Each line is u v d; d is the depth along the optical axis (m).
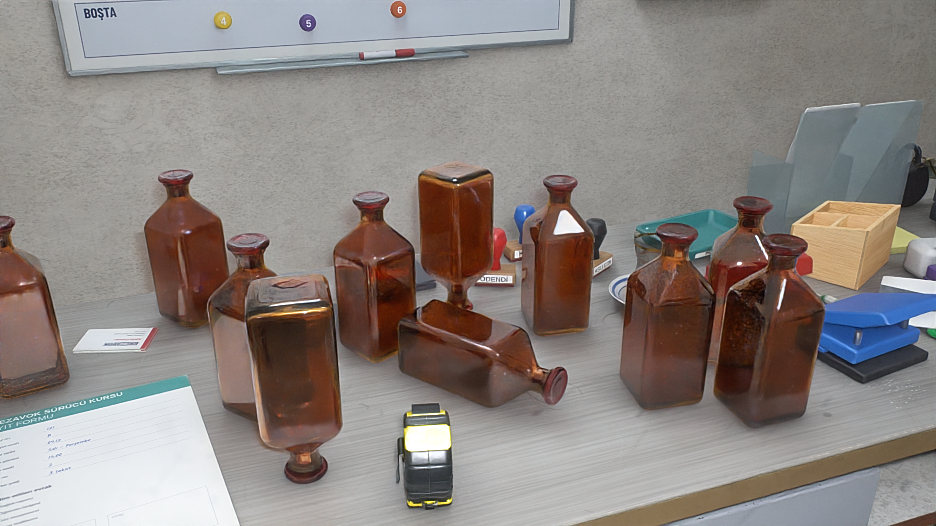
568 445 0.792
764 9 2.313
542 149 2.247
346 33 1.934
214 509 0.709
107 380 0.904
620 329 1.003
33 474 0.755
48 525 0.693
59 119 1.808
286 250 2.109
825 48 2.437
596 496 0.724
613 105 2.269
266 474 0.754
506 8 2.043
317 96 1.981
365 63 1.914
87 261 1.949
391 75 2.023
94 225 1.922
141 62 1.808
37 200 1.858
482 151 2.188
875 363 0.904
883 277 1.081
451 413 0.842
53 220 1.887
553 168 2.282
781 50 2.387
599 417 0.834
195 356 0.950
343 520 0.698
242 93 1.919
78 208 1.895
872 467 0.855
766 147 2.508
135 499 0.723
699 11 2.245
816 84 2.478
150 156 1.904
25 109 1.778
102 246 1.947
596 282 1.126
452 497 0.724
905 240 1.230
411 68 2.033
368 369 0.922
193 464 0.767
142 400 0.866
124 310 1.058
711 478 0.745
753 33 2.332
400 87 2.043
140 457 0.778
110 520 0.699
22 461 0.773
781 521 0.826
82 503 0.719
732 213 1.368
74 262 1.940
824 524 0.853
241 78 1.905
